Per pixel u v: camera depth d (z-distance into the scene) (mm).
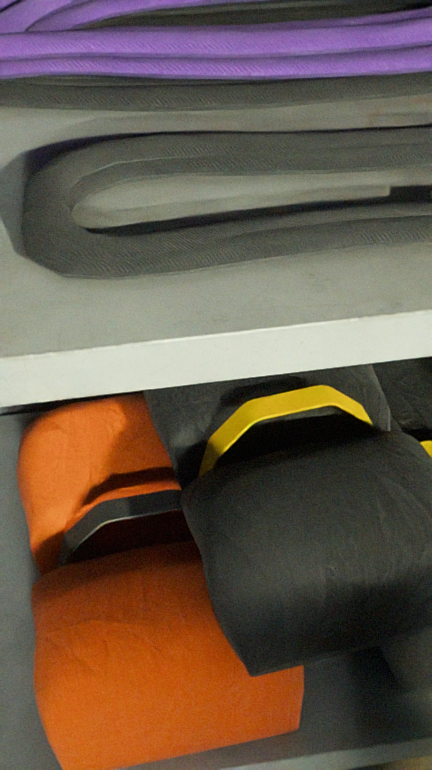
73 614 808
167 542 945
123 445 955
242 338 515
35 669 801
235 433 848
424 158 625
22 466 970
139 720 784
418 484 773
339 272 550
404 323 525
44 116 702
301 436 904
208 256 544
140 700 777
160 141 627
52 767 804
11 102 703
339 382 903
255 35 665
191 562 838
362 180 625
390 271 550
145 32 673
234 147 626
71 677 778
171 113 701
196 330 514
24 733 827
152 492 898
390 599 757
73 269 542
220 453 853
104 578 834
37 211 565
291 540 741
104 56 685
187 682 781
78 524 900
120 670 776
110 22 779
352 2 799
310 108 702
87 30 683
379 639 768
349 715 833
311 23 708
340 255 563
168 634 790
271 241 551
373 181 624
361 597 750
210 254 544
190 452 887
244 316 522
